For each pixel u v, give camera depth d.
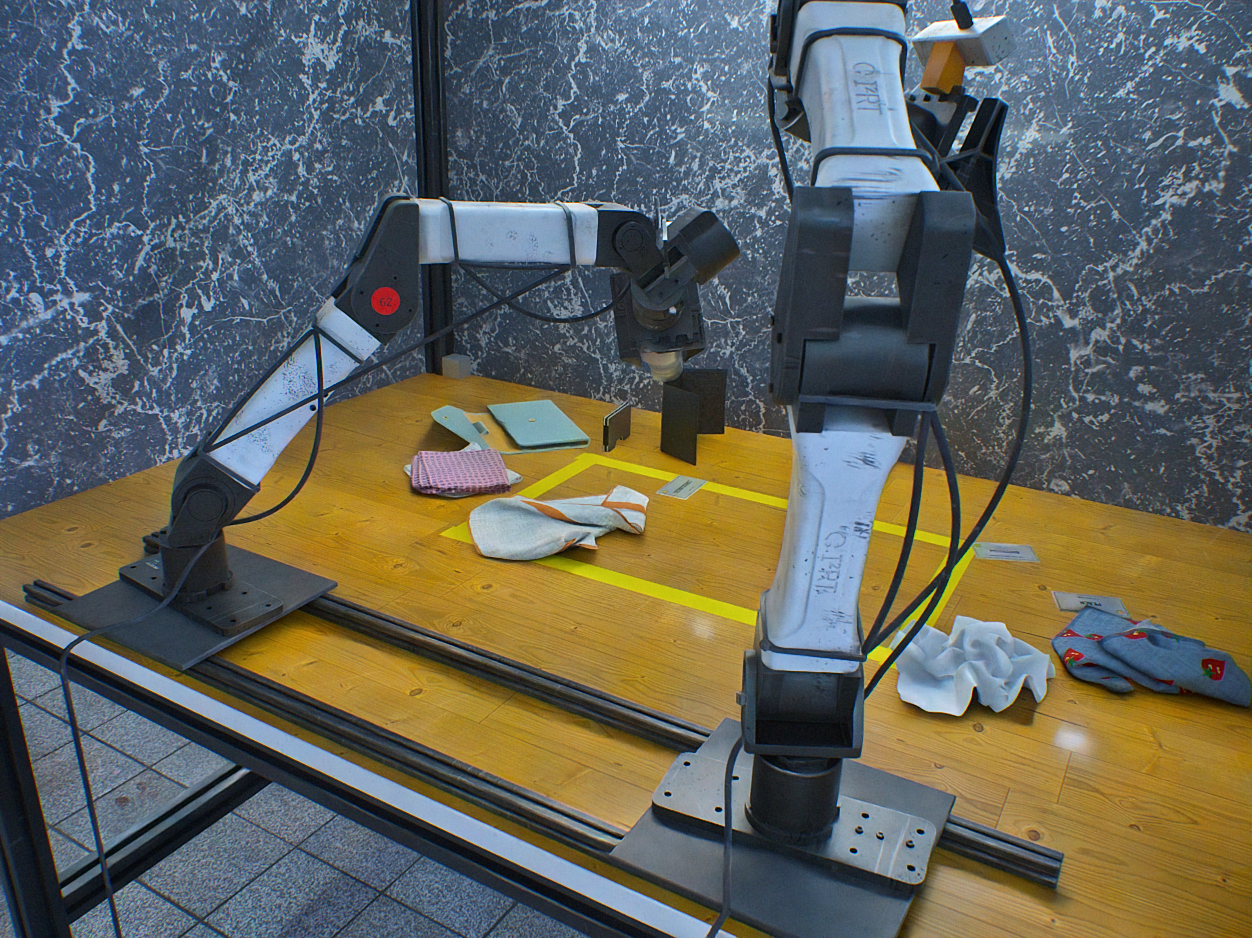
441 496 1.371
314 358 0.979
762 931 0.685
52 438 1.301
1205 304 1.273
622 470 1.478
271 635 1.027
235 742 0.954
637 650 1.020
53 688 2.234
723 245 1.073
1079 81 1.269
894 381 0.548
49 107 1.210
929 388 0.550
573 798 0.810
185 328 1.442
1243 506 1.321
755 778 0.727
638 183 1.621
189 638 0.967
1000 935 0.688
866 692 0.716
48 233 1.241
